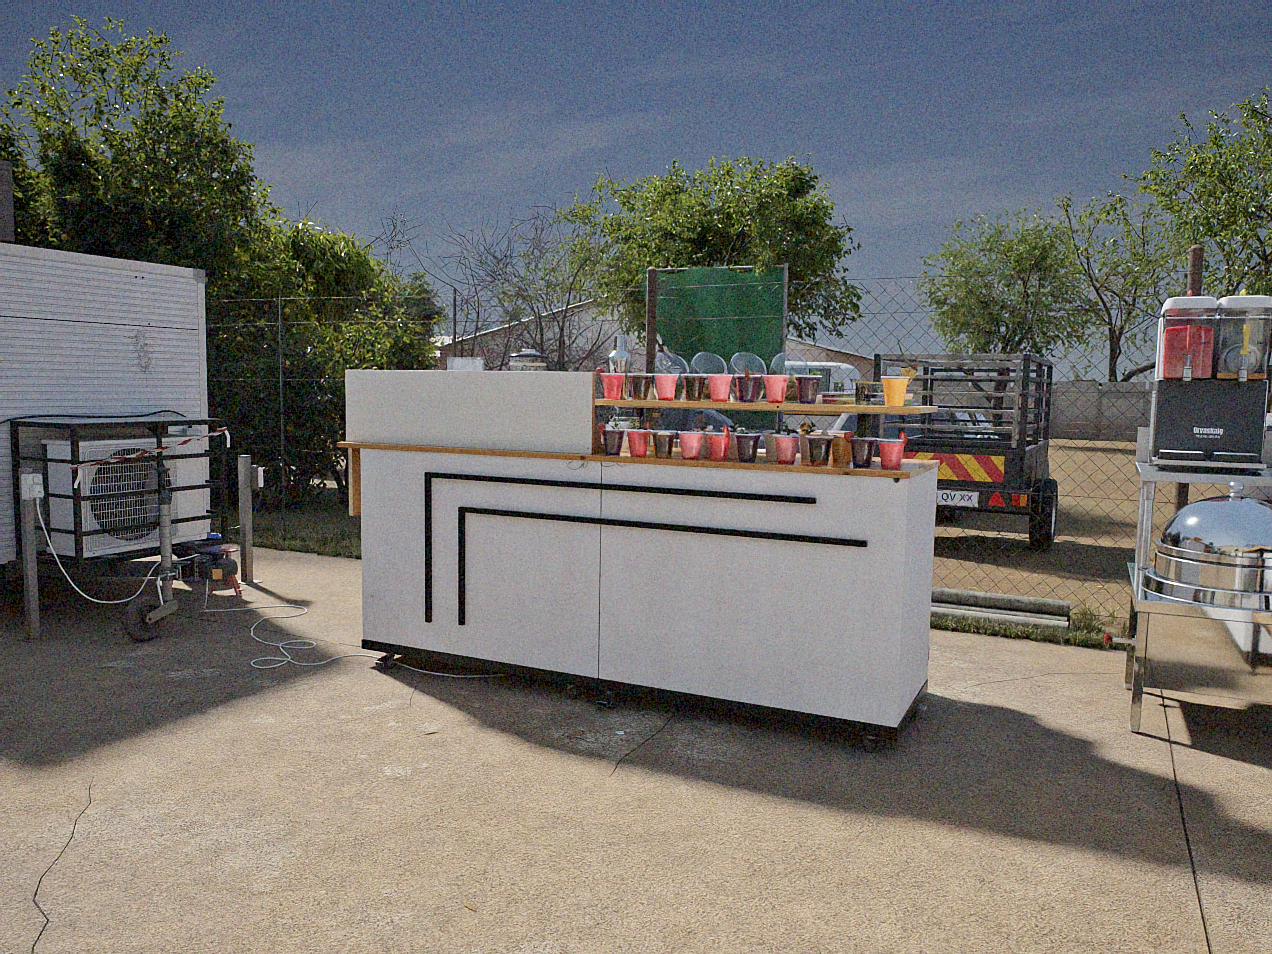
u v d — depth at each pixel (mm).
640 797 2808
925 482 3338
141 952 1997
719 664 3371
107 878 2292
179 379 5314
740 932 2116
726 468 3292
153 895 2221
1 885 2248
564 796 2806
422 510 3887
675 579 3418
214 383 9010
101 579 5707
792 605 3236
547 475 3615
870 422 3420
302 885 2281
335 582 5745
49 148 9747
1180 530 3431
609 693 3577
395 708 3538
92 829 2540
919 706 3516
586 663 3608
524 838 2541
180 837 2507
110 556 4509
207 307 9818
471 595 3815
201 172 10717
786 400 3486
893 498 3059
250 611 4982
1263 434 4111
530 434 3687
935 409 3400
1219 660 3287
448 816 2662
